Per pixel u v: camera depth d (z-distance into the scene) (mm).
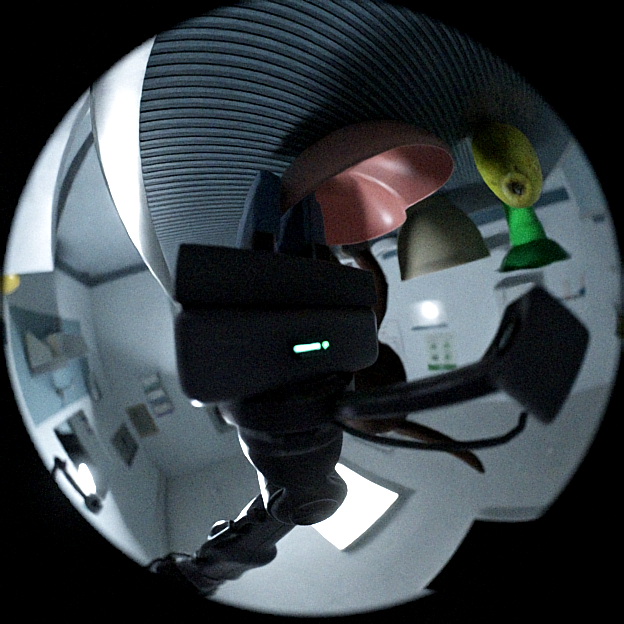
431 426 1278
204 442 1406
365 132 52
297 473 58
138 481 484
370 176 112
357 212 169
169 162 56
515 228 122
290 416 52
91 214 407
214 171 82
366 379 266
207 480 1076
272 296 61
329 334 72
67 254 407
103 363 908
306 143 83
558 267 430
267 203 72
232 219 149
